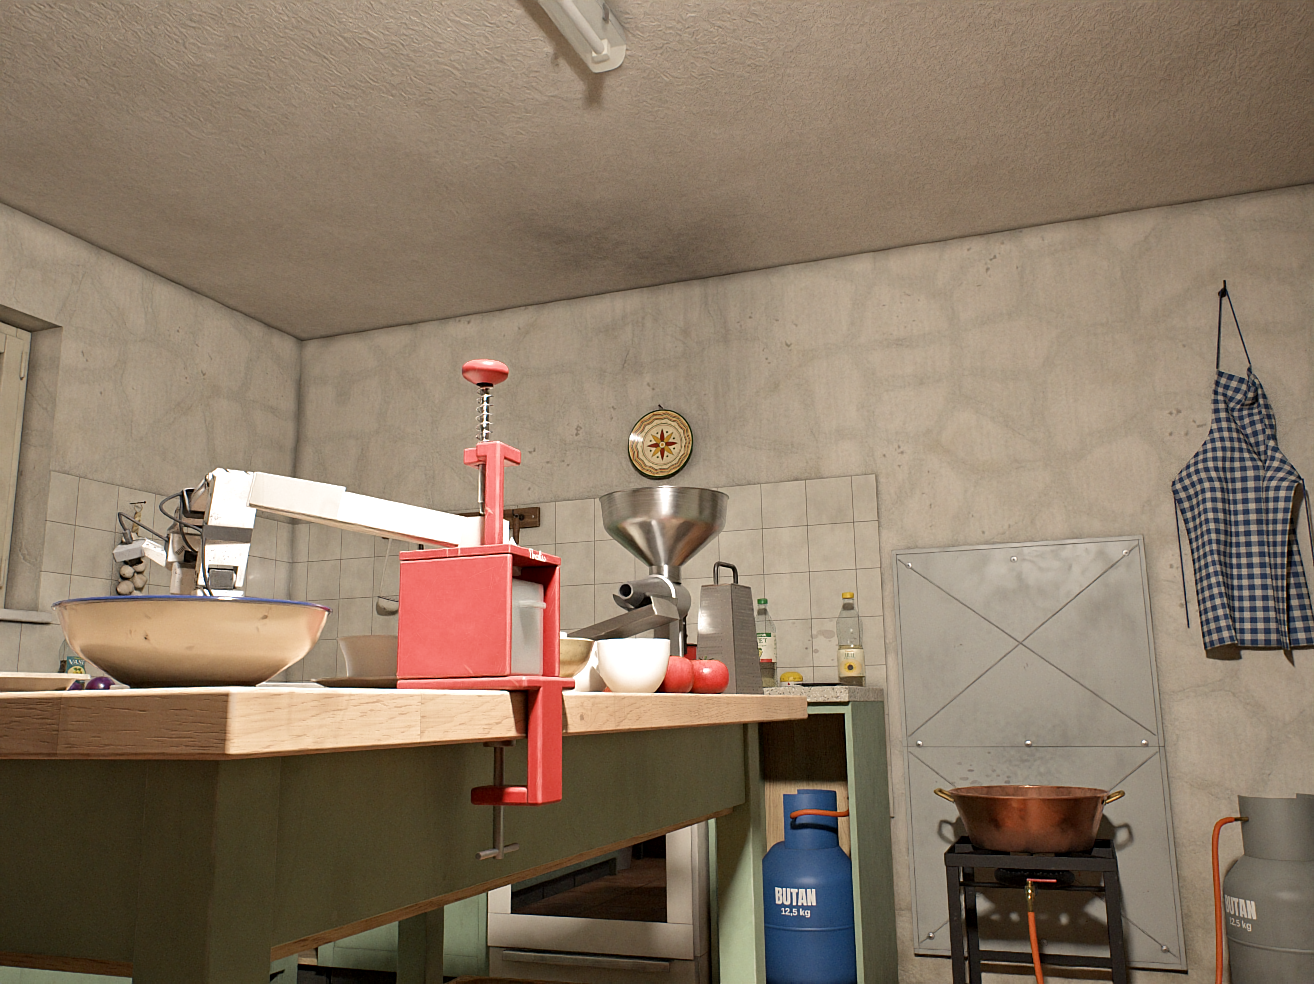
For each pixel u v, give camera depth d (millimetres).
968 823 2866
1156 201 3296
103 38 2421
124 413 3549
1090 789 2964
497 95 2671
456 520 987
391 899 863
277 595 4143
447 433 4098
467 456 1003
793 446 3616
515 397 4025
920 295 3550
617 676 1403
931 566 3361
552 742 939
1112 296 3338
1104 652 3147
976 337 3461
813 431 3599
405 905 880
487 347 4105
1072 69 2599
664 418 3773
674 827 1523
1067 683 3167
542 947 2937
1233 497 3081
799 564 3525
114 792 728
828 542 3504
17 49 2456
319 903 783
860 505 3488
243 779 711
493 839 938
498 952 2990
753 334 3736
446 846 943
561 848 1146
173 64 2522
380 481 4168
